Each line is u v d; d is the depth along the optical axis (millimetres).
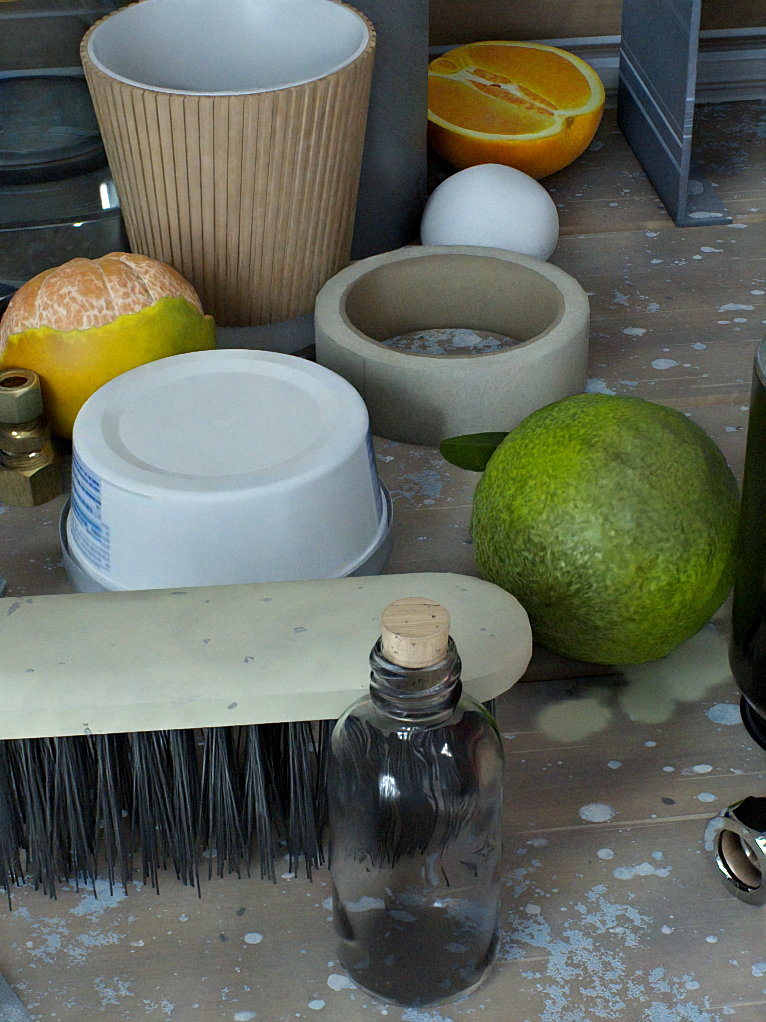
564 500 528
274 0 734
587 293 771
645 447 530
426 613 425
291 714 465
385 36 753
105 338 633
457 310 744
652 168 851
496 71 855
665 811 520
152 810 499
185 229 692
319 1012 464
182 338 646
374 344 676
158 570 578
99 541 588
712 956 477
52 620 481
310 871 499
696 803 523
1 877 497
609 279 781
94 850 512
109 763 477
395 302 736
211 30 740
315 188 691
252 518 569
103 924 489
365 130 769
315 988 470
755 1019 460
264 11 737
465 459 611
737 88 928
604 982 470
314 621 479
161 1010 465
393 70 762
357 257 798
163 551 574
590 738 546
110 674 464
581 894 495
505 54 864
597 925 486
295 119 666
